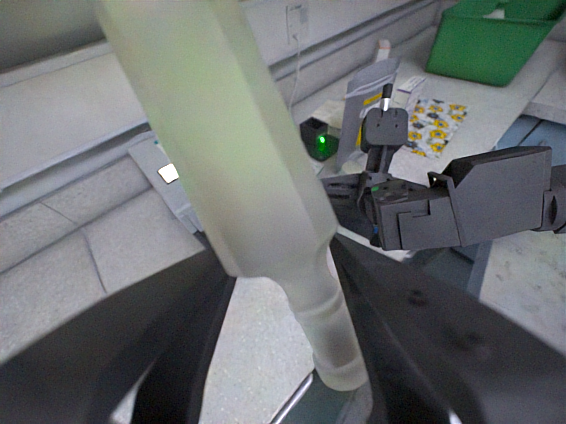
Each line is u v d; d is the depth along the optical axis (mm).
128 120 438
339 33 735
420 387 59
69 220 489
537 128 673
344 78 849
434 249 837
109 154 478
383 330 70
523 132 702
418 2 942
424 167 518
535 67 750
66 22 339
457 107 647
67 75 348
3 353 360
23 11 308
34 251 477
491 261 409
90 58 355
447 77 771
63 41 347
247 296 376
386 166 256
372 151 248
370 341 67
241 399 294
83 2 339
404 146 566
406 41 1018
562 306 354
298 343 326
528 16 788
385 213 180
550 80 691
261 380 304
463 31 668
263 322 349
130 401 305
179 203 312
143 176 546
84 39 361
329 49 745
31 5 310
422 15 1003
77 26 349
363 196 260
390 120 238
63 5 328
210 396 299
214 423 282
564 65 738
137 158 391
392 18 883
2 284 441
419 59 884
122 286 412
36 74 327
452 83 742
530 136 696
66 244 487
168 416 60
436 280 55
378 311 57
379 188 219
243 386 302
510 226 155
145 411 61
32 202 430
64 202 463
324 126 559
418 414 57
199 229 354
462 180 155
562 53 791
